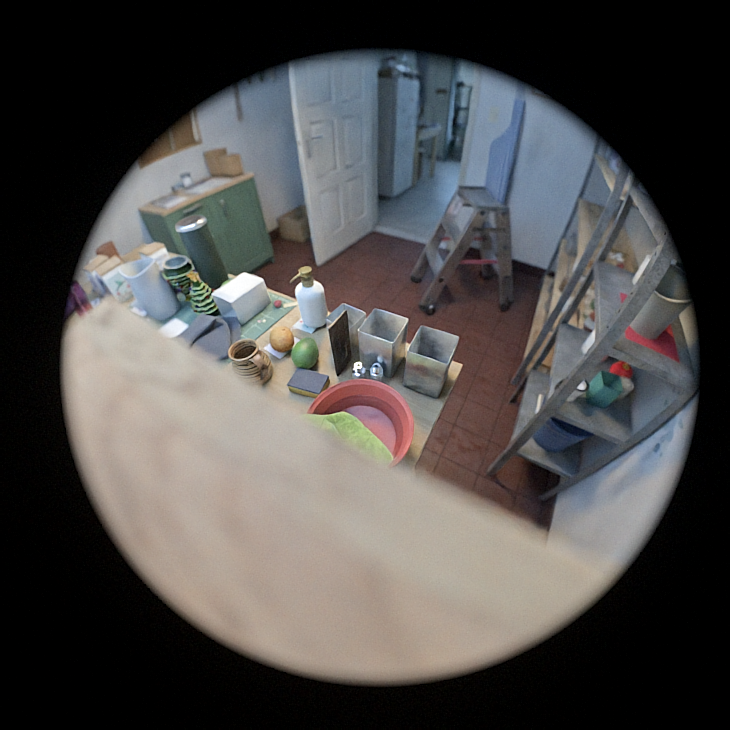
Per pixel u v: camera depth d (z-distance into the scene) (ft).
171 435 0.276
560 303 3.967
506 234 5.547
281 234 9.515
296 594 0.193
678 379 1.836
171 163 5.592
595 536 2.484
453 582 0.200
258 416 0.294
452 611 0.187
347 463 0.263
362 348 2.257
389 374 2.344
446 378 2.393
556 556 0.208
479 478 4.328
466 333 6.469
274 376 2.392
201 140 5.888
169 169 5.629
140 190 5.259
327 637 0.175
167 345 0.362
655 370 1.921
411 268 8.270
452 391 5.408
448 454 4.588
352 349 2.486
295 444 0.274
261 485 0.247
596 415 2.745
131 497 0.231
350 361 2.509
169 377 0.326
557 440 3.279
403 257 8.687
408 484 0.250
